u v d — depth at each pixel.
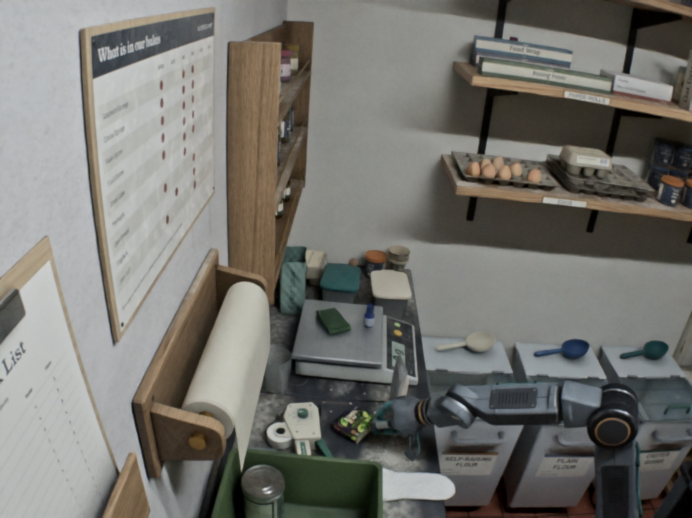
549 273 2.048
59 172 0.403
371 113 1.800
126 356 0.583
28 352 0.353
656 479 1.939
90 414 0.449
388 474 1.165
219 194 0.995
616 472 0.951
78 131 0.427
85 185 0.453
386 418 1.341
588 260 2.016
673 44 1.615
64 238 0.422
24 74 0.331
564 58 1.572
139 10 0.517
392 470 1.188
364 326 1.550
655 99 1.469
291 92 1.282
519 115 1.776
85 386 0.442
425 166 1.877
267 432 1.224
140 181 0.568
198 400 0.656
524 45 1.562
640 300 2.090
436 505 1.101
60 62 0.379
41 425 0.365
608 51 1.651
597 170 1.574
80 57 0.410
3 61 0.303
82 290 0.464
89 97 0.424
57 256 0.412
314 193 1.939
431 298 2.118
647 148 1.796
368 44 1.694
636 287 2.062
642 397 2.285
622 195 1.589
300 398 1.387
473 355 2.080
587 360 2.078
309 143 1.856
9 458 0.319
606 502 0.987
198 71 0.741
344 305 1.641
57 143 0.394
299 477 1.042
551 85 1.425
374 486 1.014
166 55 0.600
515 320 2.152
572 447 1.820
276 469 1.017
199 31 0.718
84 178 0.450
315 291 1.868
